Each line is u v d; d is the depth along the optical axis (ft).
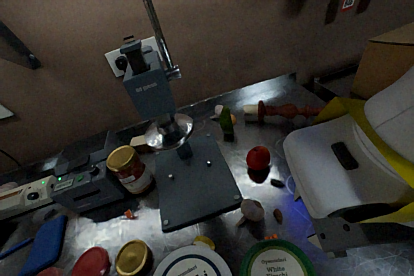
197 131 2.224
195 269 0.786
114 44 1.795
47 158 2.252
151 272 1.209
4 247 1.616
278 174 1.568
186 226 1.413
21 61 1.557
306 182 0.377
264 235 1.238
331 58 2.611
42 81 1.808
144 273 1.212
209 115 2.404
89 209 1.684
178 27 1.863
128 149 1.592
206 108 2.454
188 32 1.922
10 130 2.026
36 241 1.538
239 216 1.382
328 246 0.562
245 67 2.362
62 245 1.494
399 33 1.805
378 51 1.824
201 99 2.492
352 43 2.540
